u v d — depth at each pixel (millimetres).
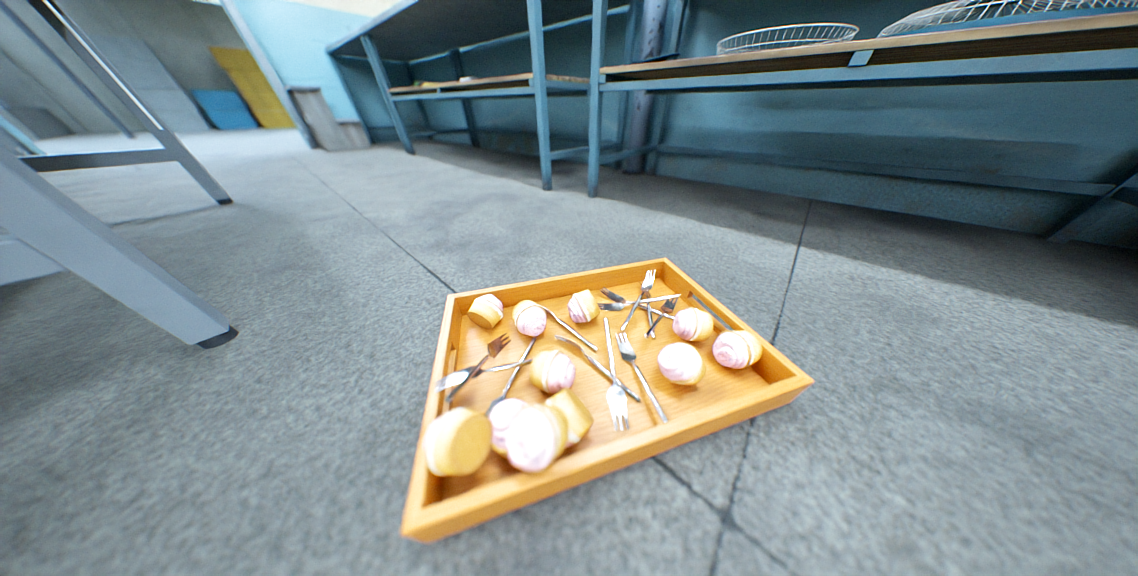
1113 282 593
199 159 2016
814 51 543
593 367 391
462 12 1326
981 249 731
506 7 1260
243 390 369
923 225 879
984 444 309
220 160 1977
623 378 375
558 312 495
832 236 805
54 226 298
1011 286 580
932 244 758
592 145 1015
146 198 1151
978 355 419
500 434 266
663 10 1114
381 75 1841
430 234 821
